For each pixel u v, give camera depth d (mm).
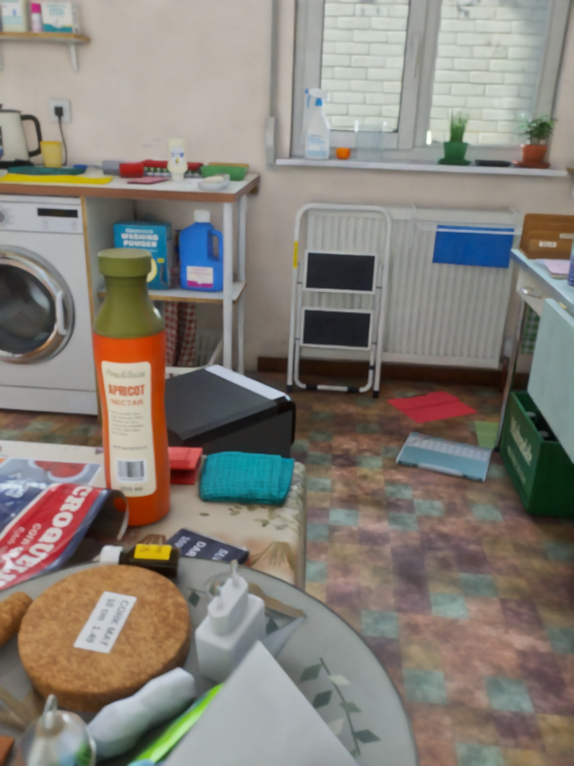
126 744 352
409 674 1484
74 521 586
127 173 2470
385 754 357
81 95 2762
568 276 1776
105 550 475
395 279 2818
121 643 404
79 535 573
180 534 623
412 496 2172
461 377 3067
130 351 575
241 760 288
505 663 1523
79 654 395
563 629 1631
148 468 625
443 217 2703
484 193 2765
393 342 2929
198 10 2604
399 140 2760
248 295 3023
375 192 2803
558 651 1563
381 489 2206
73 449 789
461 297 2826
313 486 2210
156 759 310
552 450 1999
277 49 2631
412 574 1806
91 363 2540
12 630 417
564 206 2756
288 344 3094
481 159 2782
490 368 3050
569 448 1527
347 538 1948
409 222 2724
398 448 2479
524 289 2049
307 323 2838
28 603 430
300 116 2782
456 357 2923
